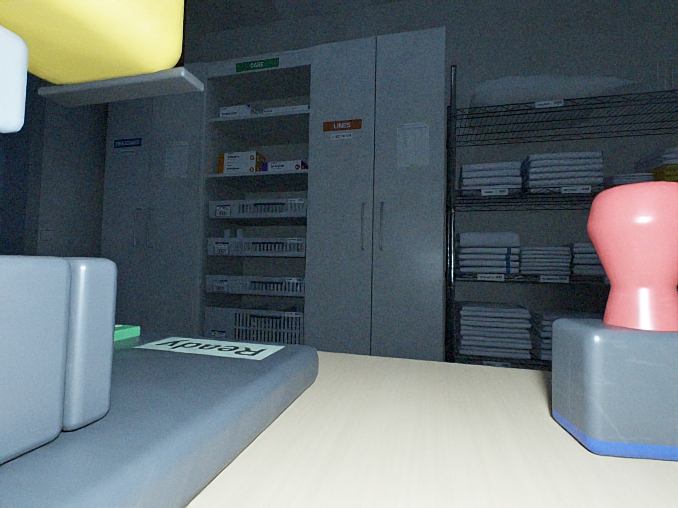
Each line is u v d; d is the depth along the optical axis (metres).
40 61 0.125
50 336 0.076
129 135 2.082
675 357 0.112
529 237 1.957
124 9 0.108
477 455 0.115
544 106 1.523
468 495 0.094
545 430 0.134
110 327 0.090
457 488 0.097
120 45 0.116
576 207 1.906
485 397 0.166
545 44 1.985
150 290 1.989
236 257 2.295
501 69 2.038
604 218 0.126
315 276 1.746
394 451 0.116
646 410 0.113
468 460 0.112
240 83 2.185
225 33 2.524
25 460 0.072
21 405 0.071
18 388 0.070
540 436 0.129
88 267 0.085
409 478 0.101
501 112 1.659
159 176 2.013
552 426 0.137
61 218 2.031
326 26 2.329
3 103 0.098
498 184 1.639
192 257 1.930
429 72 1.653
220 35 2.534
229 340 0.186
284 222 2.102
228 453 0.099
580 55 1.937
